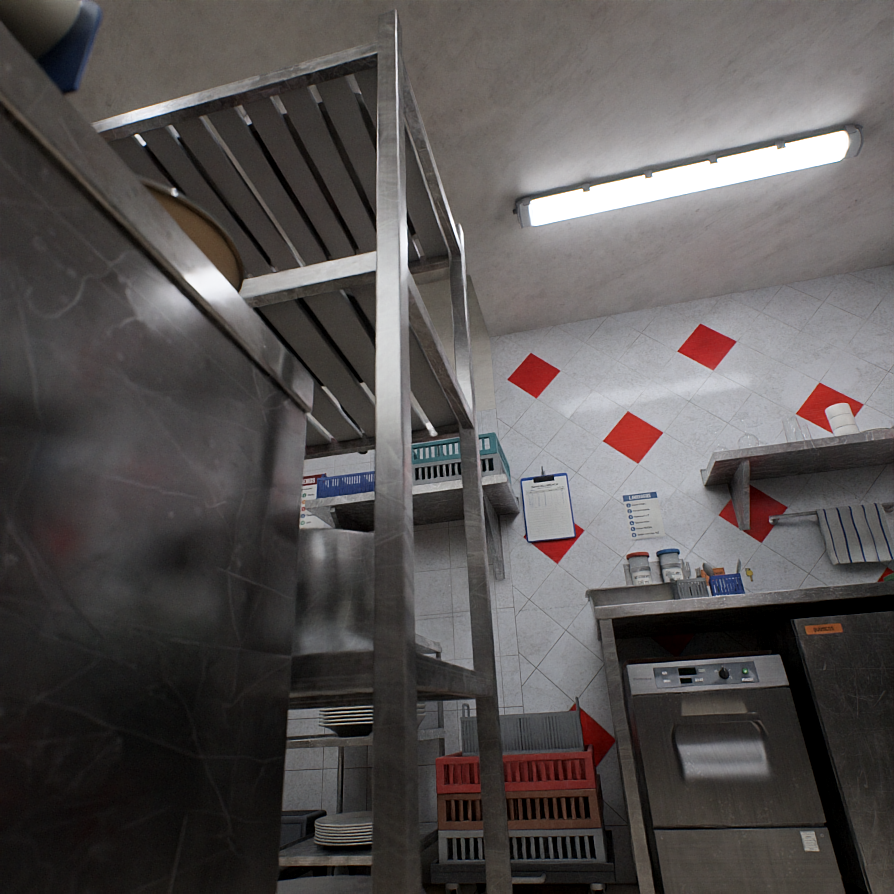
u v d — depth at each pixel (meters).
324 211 1.113
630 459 2.763
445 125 2.073
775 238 2.654
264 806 0.414
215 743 0.372
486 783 0.812
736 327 2.907
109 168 0.343
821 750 1.728
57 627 0.274
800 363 2.757
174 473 0.370
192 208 0.468
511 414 3.005
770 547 2.467
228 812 0.375
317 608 0.631
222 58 2.270
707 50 1.881
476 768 1.862
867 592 1.759
